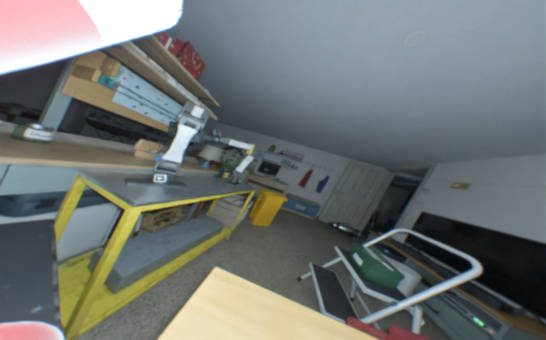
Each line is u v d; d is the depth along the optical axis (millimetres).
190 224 946
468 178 1516
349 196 2868
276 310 162
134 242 650
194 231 881
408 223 1874
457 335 821
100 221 702
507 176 1255
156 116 823
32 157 369
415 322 517
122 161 613
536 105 781
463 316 855
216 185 826
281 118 2065
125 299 497
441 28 592
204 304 145
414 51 705
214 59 1231
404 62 771
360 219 2835
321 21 701
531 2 464
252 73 1260
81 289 476
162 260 633
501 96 791
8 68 73
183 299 642
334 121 1665
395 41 688
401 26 626
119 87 622
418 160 2039
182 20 942
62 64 2424
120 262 536
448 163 1795
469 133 1163
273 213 1760
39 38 69
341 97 1211
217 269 194
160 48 673
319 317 170
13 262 245
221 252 1034
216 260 941
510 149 1202
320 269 914
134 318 526
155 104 777
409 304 539
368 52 778
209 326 128
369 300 1015
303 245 1561
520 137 1039
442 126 1180
